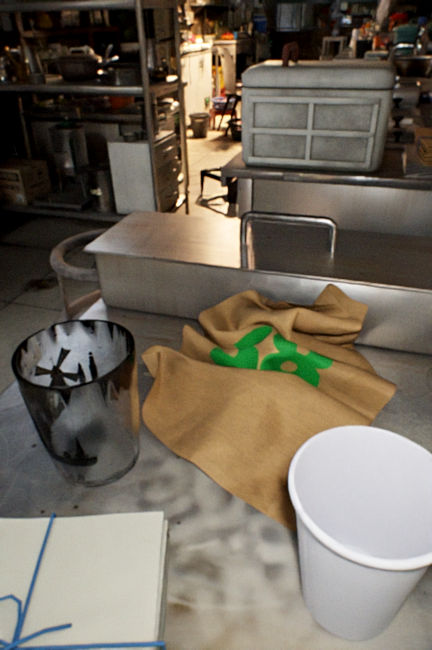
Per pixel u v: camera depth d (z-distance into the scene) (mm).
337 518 325
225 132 5390
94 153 3257
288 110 1002
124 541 319
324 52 9527
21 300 2323
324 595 270
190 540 349
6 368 1869
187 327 522
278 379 424
